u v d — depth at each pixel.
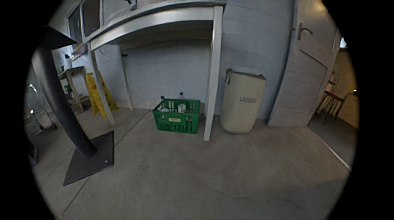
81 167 0.355
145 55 0.843
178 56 0.822
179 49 0.786
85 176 0.320
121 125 0.837
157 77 0.960
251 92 0.572
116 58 0.876
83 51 0.742
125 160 0.507
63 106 0.258
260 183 0.383
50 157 0.292
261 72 0.757
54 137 0.481
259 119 0.990
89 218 0.165
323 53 0.336
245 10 0.494
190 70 0.880
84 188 0.268
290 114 0.746
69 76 0.719
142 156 0.555
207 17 0.326
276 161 0.484
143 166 0.492
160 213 0.288
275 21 0.465
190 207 0.322
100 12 0.526
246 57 0.722
